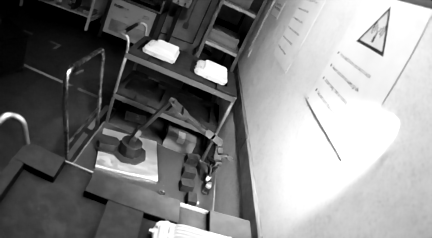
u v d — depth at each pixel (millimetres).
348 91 849
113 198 842
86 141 2261
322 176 822
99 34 4237
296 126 1129
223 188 1742
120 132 1741
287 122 1228
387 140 611
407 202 477
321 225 724
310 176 886
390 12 741
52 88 2629
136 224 800
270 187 1133
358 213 608
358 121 746
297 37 1498
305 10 1528
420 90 549
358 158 694
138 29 4216
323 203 761
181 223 918
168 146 2377
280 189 1045
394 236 470
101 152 1512
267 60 1925
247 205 1223
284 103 1345
